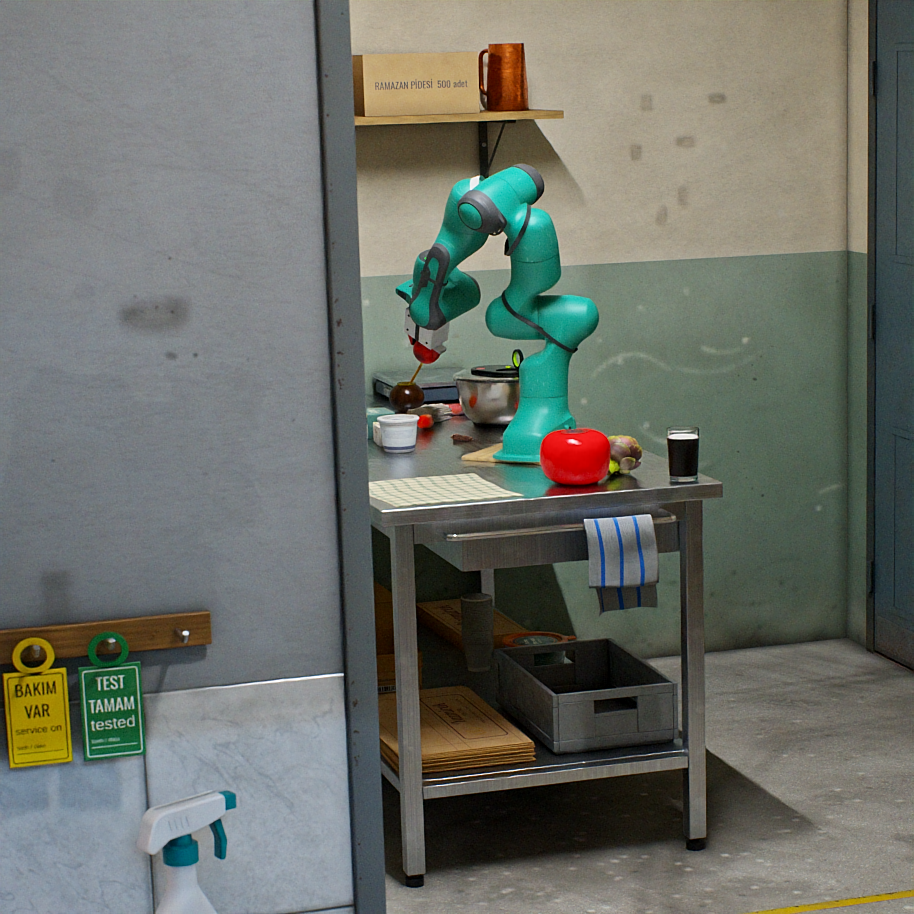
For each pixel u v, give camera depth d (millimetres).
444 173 6335
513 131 6370
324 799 2297
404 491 4964
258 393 2203
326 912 2320
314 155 2176
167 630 2208
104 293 2144
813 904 4816
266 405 2207
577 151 6433
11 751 2169
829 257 6712
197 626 2216
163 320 2164
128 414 2171
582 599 6687
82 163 2116
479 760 5063
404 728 4901
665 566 6743
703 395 6678
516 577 6615
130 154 2127
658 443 6665
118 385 2163
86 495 2174
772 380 6732
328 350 2215
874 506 6681
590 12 6370
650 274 6562
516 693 5375
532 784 5011
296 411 2217
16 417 2141
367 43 6208
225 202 2160
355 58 6055
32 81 2090
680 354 6634
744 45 6517
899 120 6330
